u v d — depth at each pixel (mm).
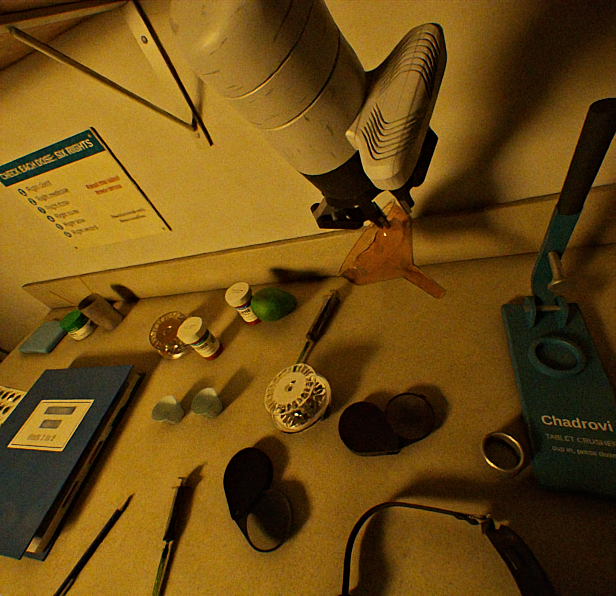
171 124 470
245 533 357
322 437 416
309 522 355
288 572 330
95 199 602
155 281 752
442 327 471
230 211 577
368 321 525
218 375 551
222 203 566
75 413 550
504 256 525
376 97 176
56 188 597
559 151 409
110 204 605
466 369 416
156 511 421
